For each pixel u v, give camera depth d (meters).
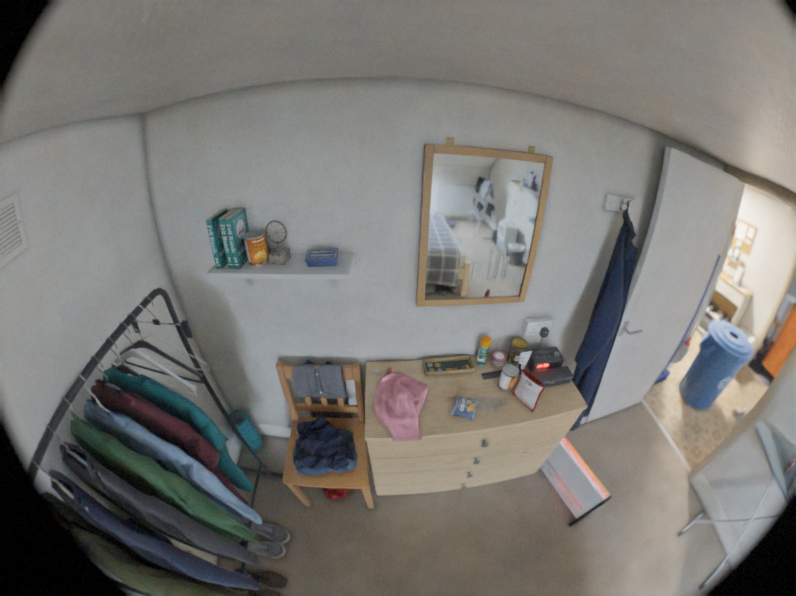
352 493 1.337
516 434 1.106
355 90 0.873
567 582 0.694
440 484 1.291
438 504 1.303
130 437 0.386
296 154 0.942
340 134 0.933
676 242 1.140
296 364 1.256
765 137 0.285
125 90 0.371
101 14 0.084
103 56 0.168
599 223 1.190
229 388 1.408
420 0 0.265
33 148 0.234
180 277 1.078
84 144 0.465
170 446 0.433
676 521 0.774
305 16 0.295
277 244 1.004
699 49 0.169
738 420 1.177
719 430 1.287
